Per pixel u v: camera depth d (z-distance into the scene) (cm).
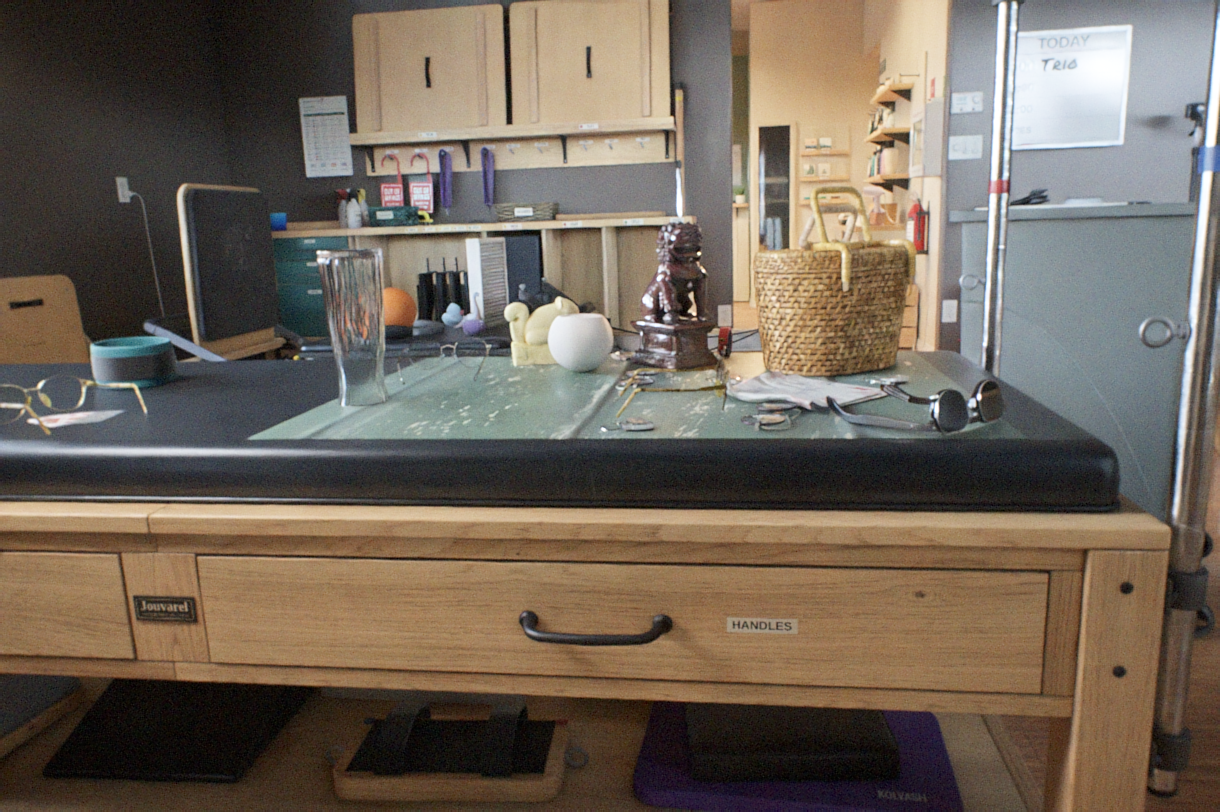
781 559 86.0
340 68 487.4
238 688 129.8
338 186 501.3
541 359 144.0
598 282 489.4
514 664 92.2
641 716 128.8
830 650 87.0
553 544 89.0
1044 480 84.0
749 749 107.9
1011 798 108.0
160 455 97.2
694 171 472.4
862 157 839.3
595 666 91.0
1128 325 173.7
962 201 456.8
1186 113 417.3
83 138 394.2
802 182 850.2
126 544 96.0
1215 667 167.3
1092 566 81.3
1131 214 168.4
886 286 124.0
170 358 139.7
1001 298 143.1
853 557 85.0
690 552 87.2
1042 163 447.9
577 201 484.3
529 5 459.9
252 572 94.3
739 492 88.5
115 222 414.1
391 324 309.1
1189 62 429.5
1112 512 84.2
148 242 437.1
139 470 97.6
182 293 463.5
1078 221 174.6
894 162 588.3
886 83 605.5
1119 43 431.2
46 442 101.2
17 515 96.4
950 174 455.0
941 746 114.8
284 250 467.4
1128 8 428.4
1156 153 439.7
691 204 476.2
